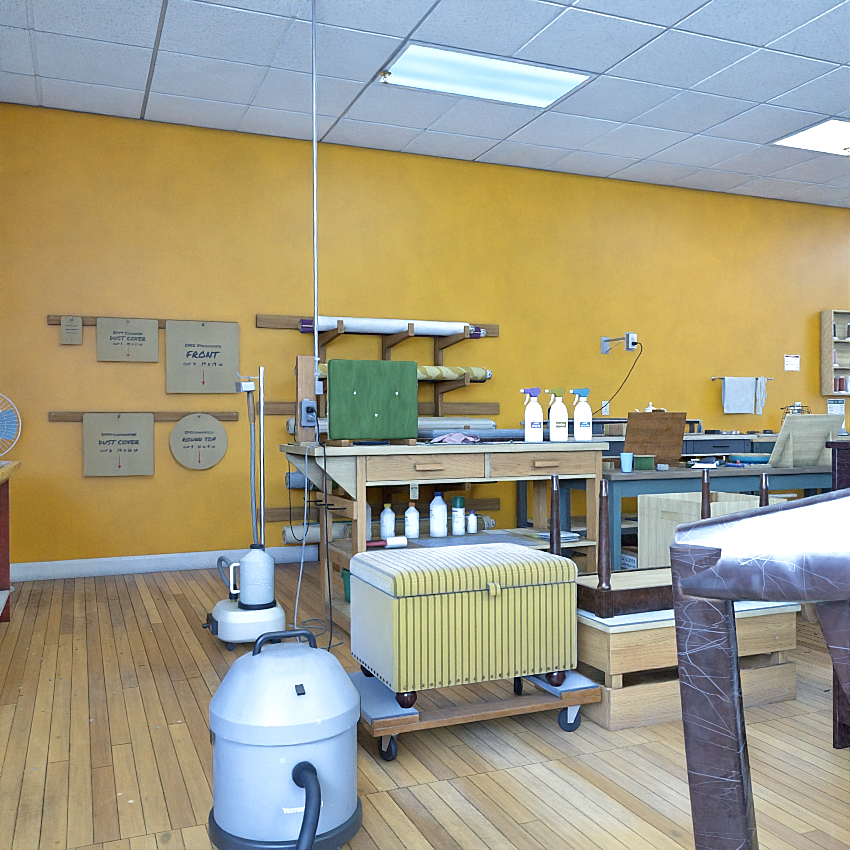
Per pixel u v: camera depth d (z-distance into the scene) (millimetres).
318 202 5991
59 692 3064
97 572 5430
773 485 4594
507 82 4971
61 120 5349
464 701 2936
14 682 3187
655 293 7111
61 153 5349
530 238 6649
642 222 7058
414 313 6274
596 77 4920
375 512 6141
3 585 4161
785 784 2248
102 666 3392
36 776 2331
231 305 5759
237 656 3525
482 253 6489
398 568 2451
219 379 5679
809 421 4678
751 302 7510
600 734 2617
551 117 5541
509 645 2521
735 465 4746
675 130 5823
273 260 5869
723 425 7393
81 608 4470
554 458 4043
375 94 5135
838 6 4083
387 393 3793
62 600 4684
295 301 5929
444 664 2440
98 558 5436
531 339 6655
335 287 6041
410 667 2400
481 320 6487
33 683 3174
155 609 4435
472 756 2451
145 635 3887
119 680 3203
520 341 6618
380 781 2284
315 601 4614
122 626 4065
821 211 7828
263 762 1780
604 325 6916
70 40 4388
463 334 5845
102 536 5448
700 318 7293
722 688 451
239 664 1894
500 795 2193
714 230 7349
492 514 6527
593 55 4609
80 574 5391
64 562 5357
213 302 5713
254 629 3597
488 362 6511
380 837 1974
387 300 6192
